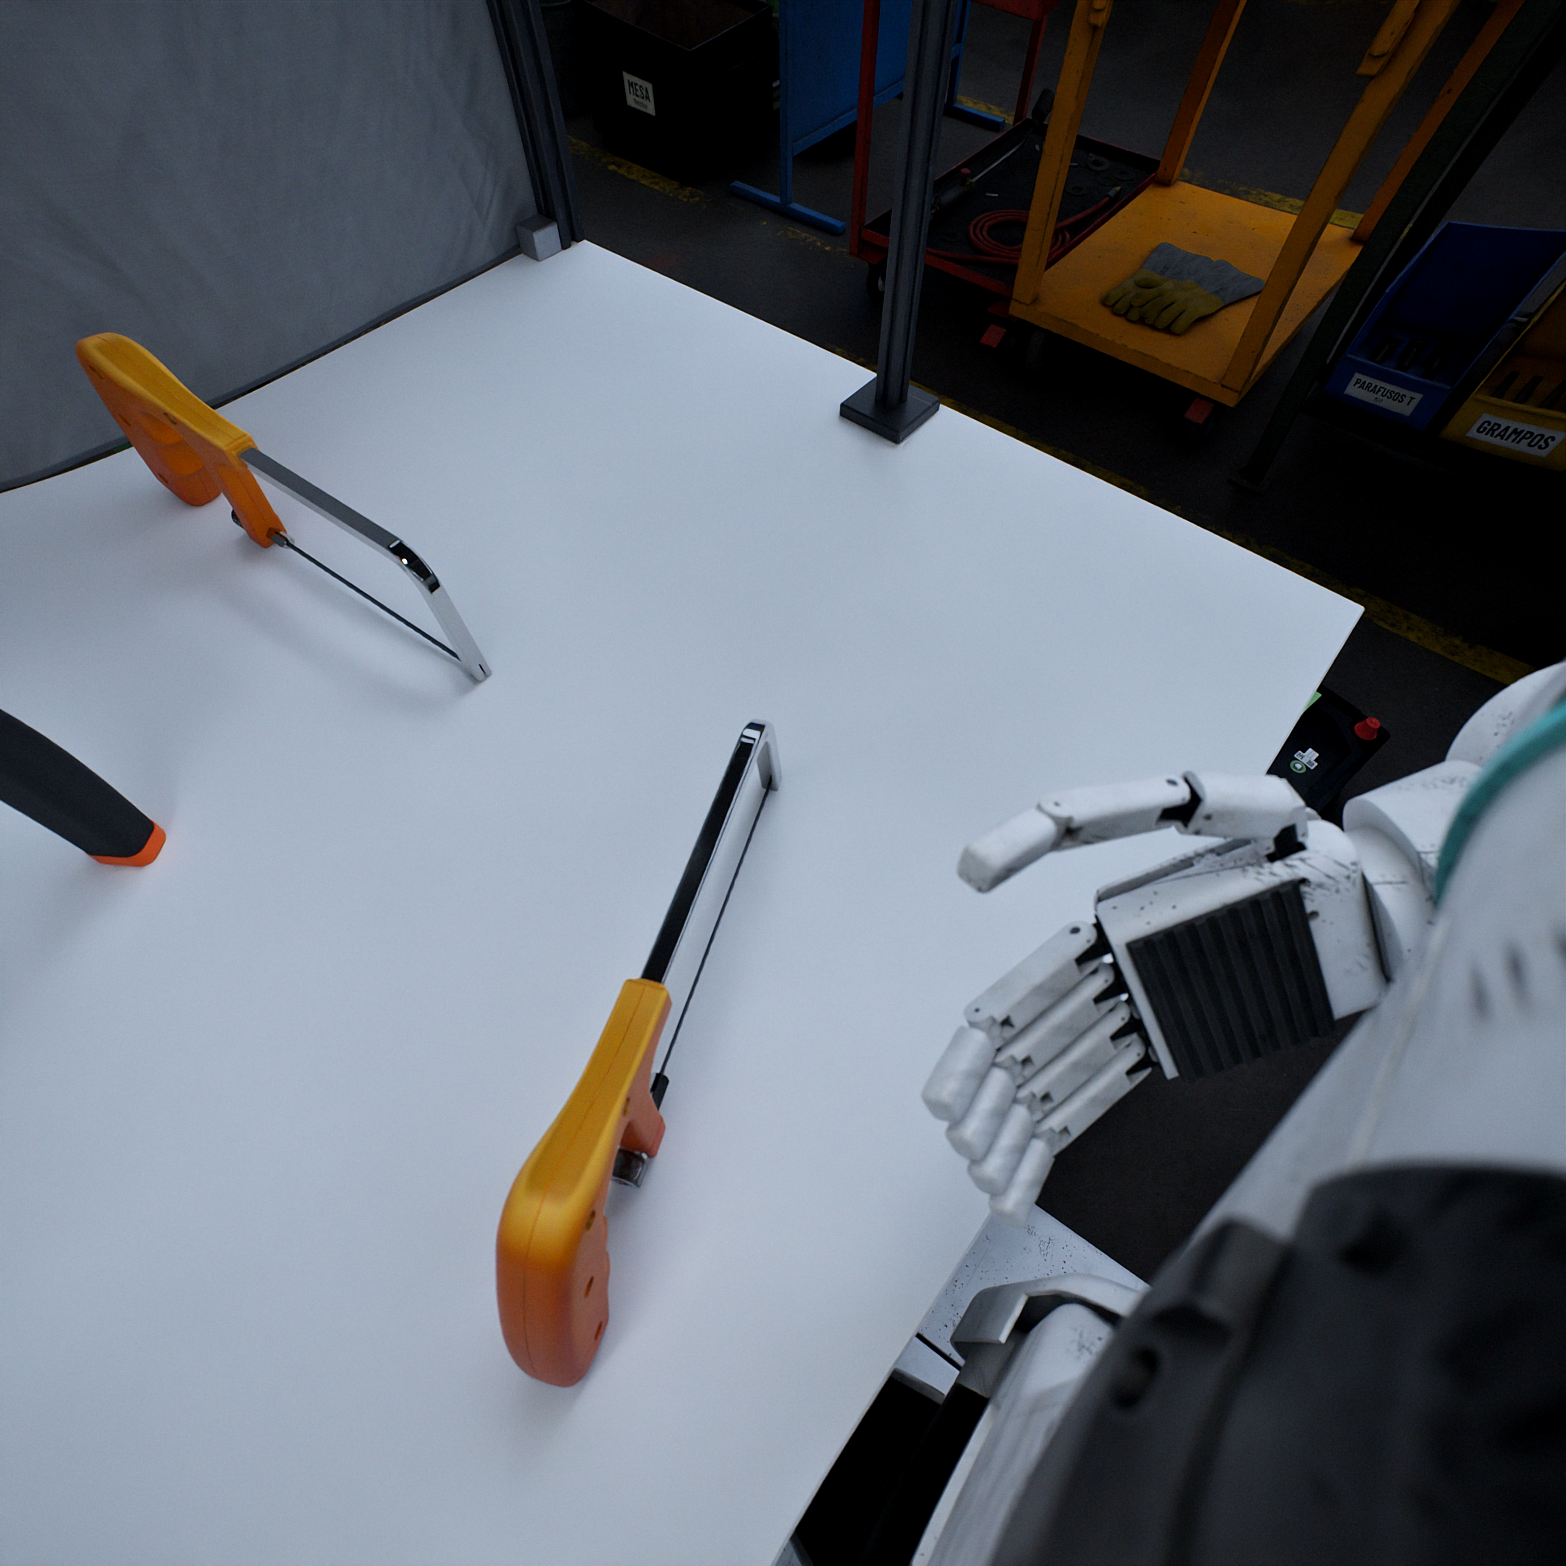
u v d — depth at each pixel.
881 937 0.492
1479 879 0.104
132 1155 0.425
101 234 0.638
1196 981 0.304
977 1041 0.295
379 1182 0.420
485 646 0.597
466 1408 0.375
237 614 0.607
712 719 0.569
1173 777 0.278
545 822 0.526
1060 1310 0.330
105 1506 0.366
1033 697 0.585
